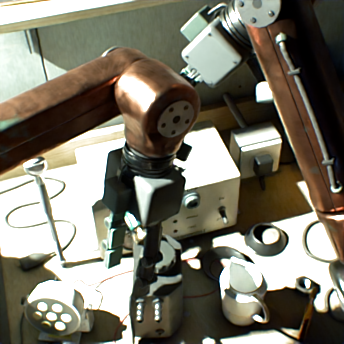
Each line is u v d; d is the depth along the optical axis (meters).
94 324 0.976
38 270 1.057
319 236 1.093
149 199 0.658
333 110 0.575
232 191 1.032
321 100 0.568
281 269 1.043
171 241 0.948
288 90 0.572
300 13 0.550
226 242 1.089
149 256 0.729
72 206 1.164
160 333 0.935
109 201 0.684
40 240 1.106
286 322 0.968
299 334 0.929
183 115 0.625
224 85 1.248
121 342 0.951
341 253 0.614
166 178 0.672
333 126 0.577
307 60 0.557
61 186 1.204
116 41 1.091
